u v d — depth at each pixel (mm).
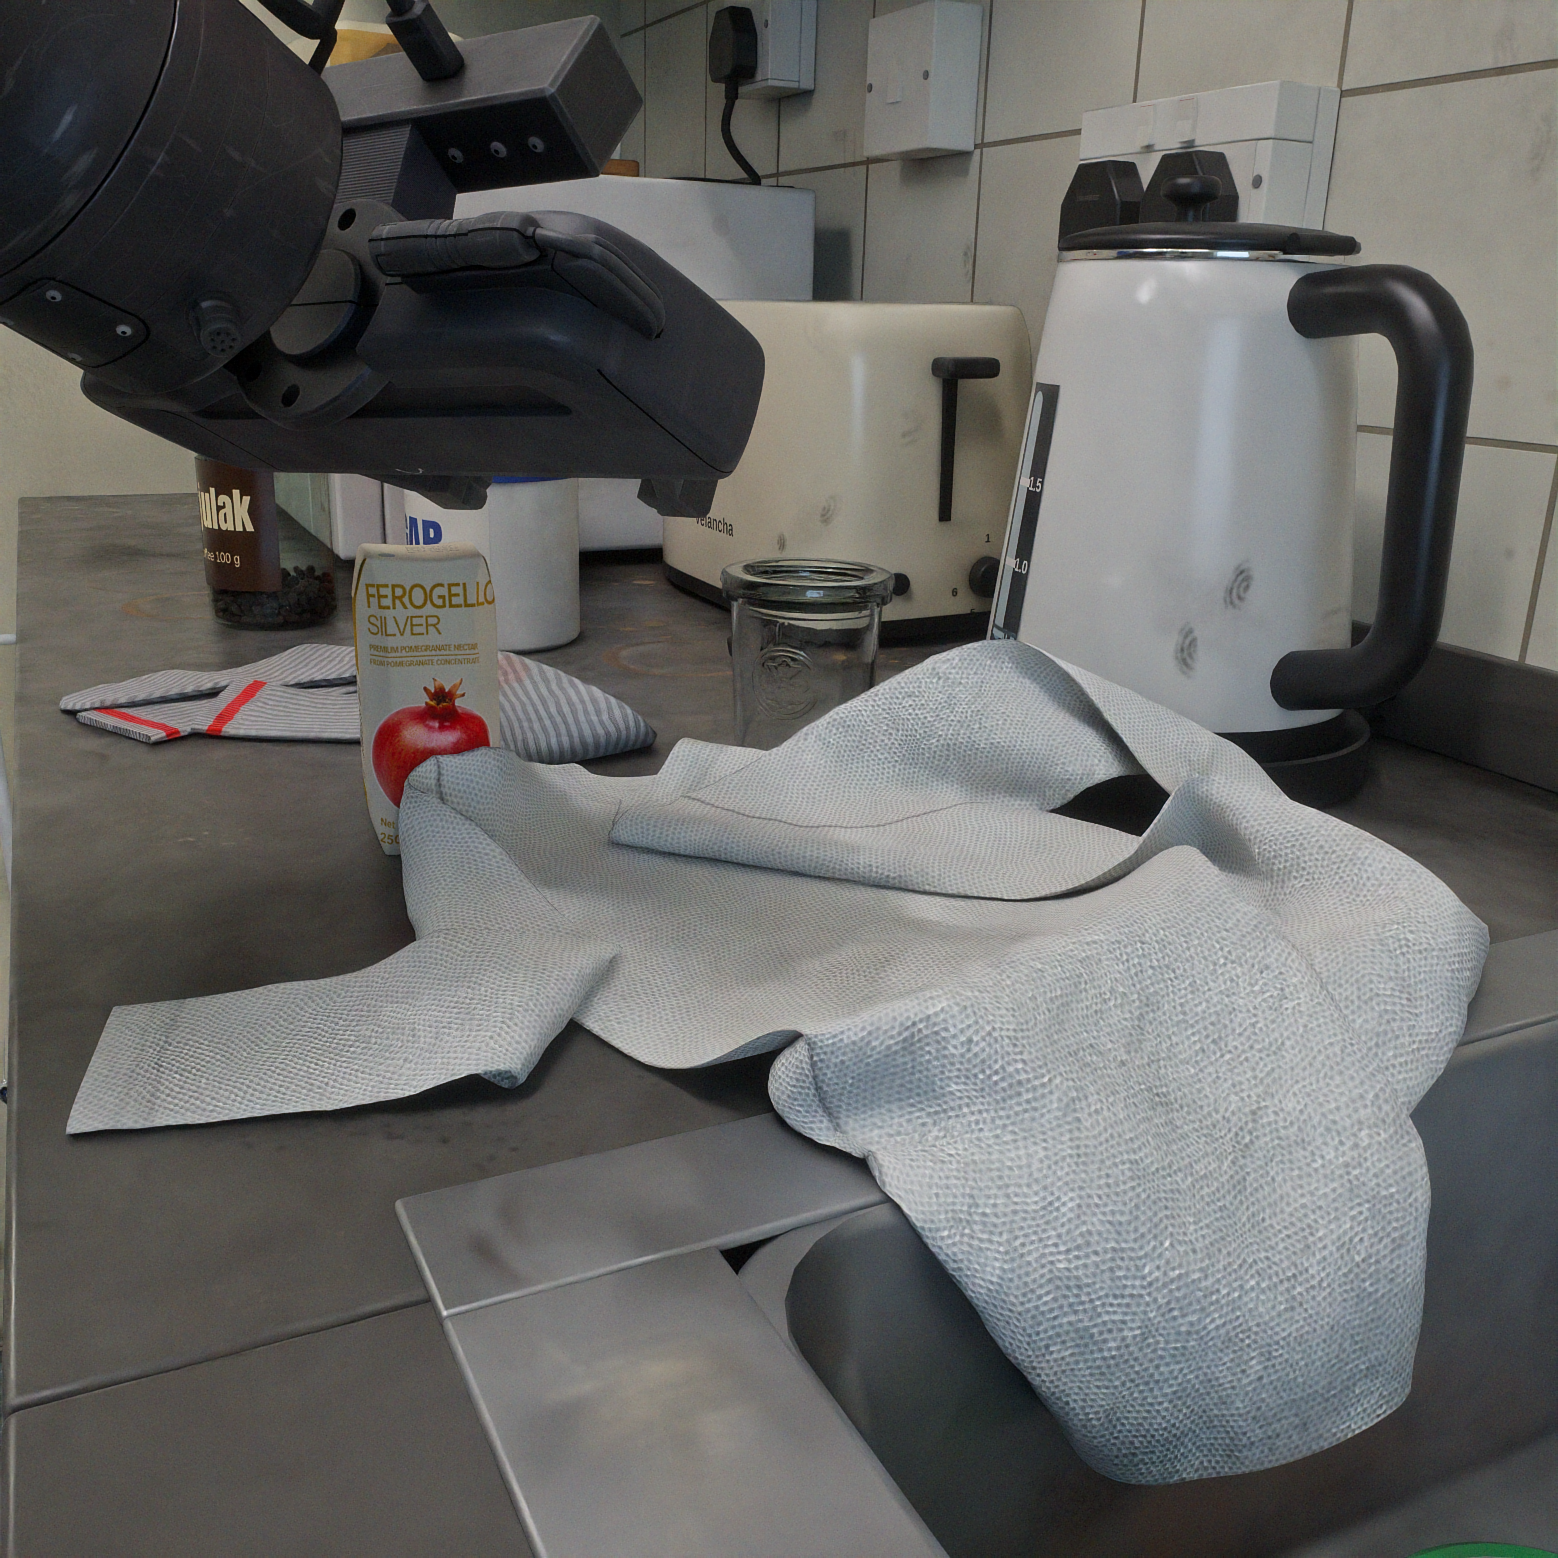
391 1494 240
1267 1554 419
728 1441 248
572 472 396
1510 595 635
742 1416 253
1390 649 520
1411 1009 382
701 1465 242
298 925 454
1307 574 569
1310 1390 342
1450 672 660
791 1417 254
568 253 311
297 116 313
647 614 921
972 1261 315
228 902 469
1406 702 683
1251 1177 345
